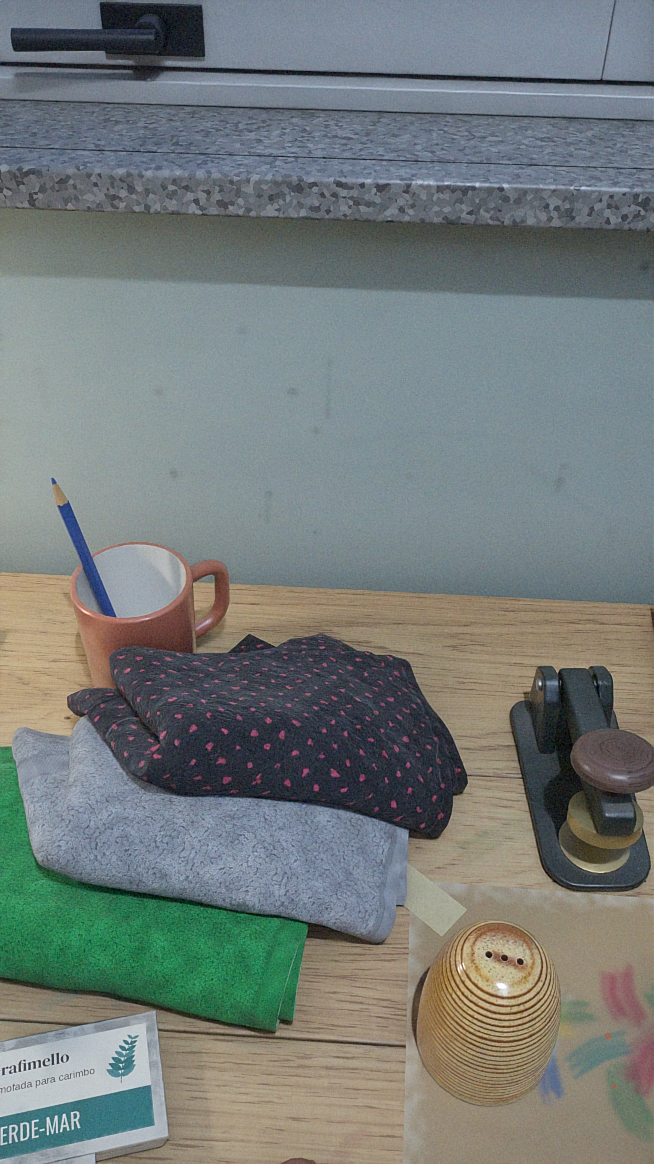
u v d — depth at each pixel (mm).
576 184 550
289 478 721
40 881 539
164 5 610
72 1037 503
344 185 555
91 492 740
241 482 726
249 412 688
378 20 610
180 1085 501
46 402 692
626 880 579
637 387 658
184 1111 492
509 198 554
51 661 707
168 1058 510
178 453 713
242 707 562
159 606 692
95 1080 488
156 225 607
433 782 597
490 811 620
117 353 665
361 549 759
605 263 606
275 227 603
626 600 776
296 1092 499
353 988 538
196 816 537
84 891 536
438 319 635
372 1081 503
